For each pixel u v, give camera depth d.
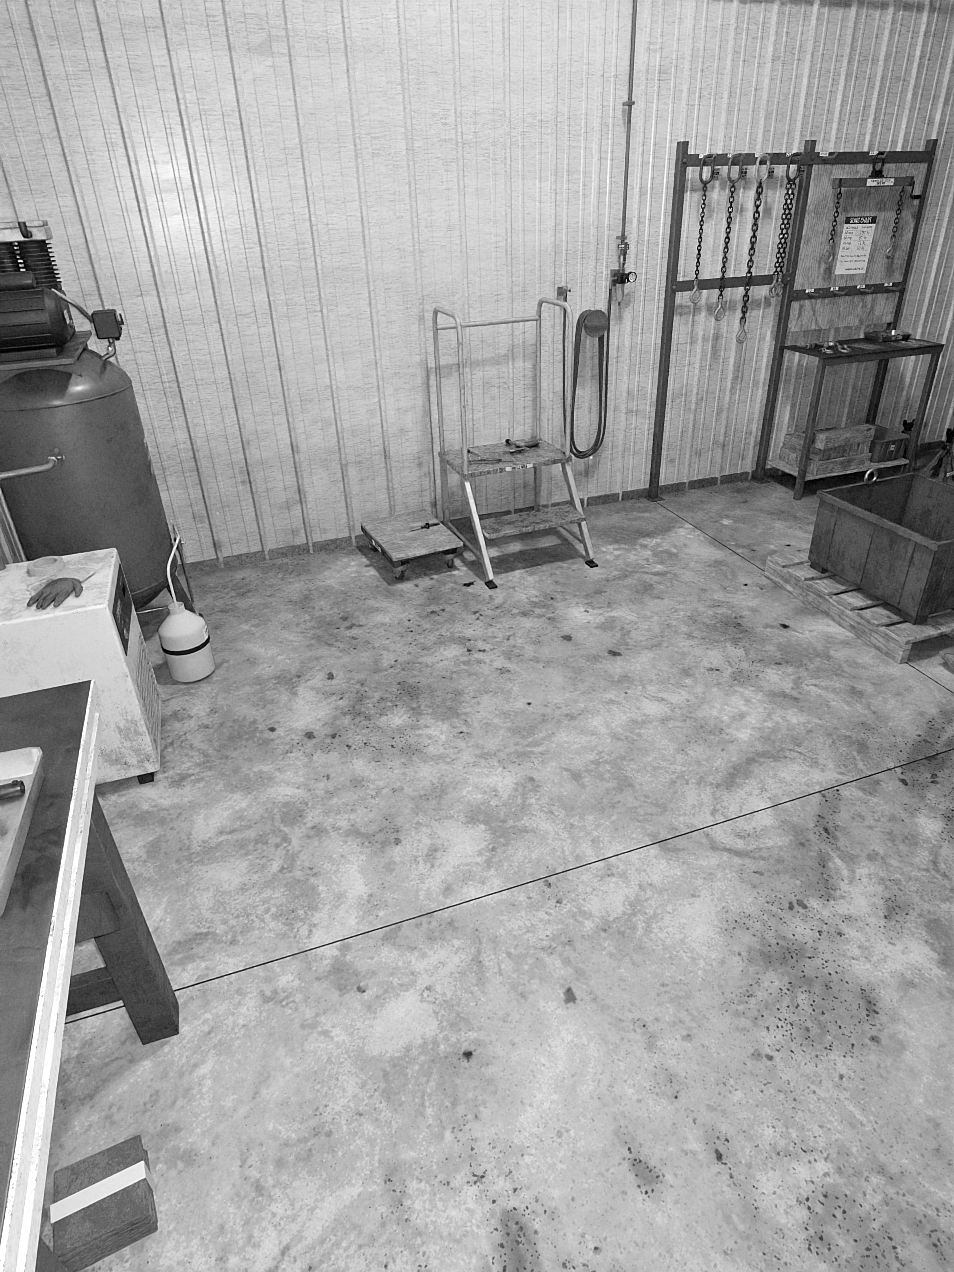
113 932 1.689
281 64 3.322
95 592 2.448
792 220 4.484
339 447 4.209
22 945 0.987
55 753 1.331
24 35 2.995
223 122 3.351
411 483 4.466
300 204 3.603
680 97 3.946
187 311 3.656
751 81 4.026
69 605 2.376
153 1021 1.862
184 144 3.341
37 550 3.166
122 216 3.390
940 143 4.567
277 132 3.436
